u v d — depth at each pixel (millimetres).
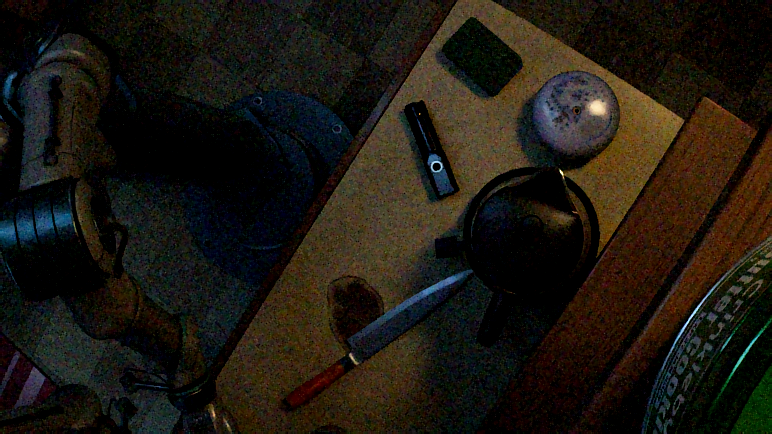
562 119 868
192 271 2059
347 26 1953
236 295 2026
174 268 2073
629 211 551
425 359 990
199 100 2057
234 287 2028
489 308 769
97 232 565
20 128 750
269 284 1043
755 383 165
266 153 1838
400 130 1000
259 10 2015
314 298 1028
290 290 1036
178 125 1411
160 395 2086
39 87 668
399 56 1919
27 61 696
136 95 1250
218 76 2043
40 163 596
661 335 243
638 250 547
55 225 543
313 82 1975
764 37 1690
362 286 1011
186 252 2064
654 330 243
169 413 2079
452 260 982
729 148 529
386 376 1003
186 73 2068
